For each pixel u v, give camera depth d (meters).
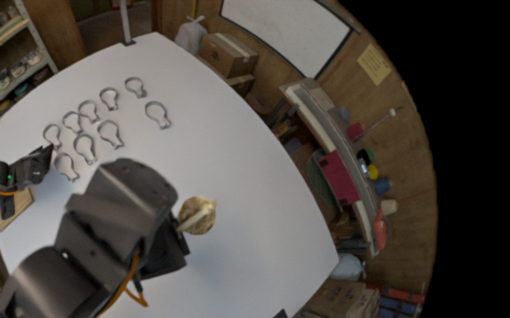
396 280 0.516
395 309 0.410
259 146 0.606
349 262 0.983
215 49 0.964
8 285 0.101
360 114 0.527
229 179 0.588
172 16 1.210
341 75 0.482
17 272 0.104
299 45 0.585
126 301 0.540
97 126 0.618
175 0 0.962
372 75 0.247
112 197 0.137
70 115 0.629
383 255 0.693
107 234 0.148
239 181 0.587
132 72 0.657
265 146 0.606
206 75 0.654
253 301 0.535
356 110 0.541
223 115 0.622
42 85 0.666
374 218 0.516
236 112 0.625
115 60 0.674
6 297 0.100
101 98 0.638
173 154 0.600
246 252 0.557
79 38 1.155
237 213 0.574
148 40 0.698
